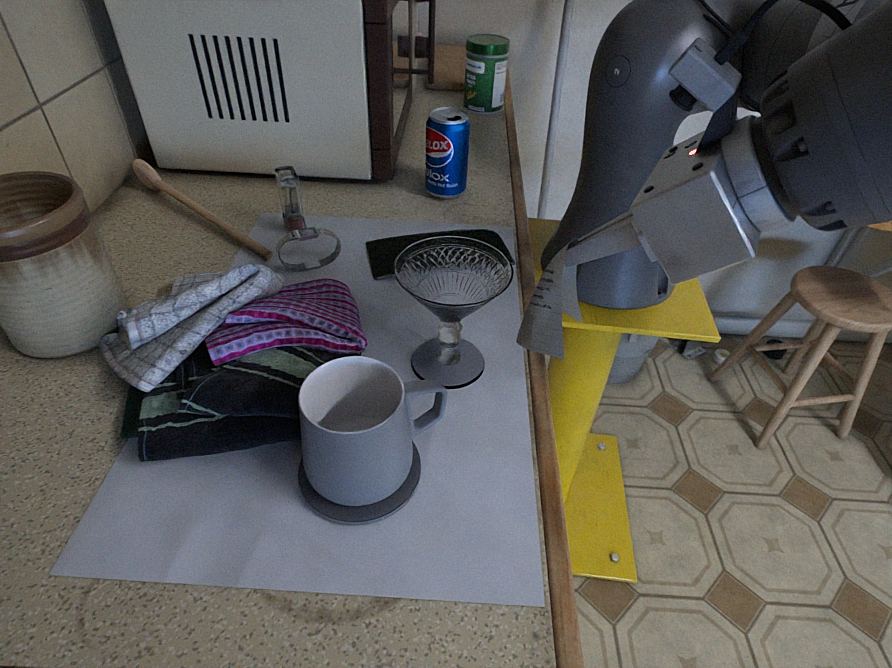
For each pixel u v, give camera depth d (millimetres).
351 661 369
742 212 321
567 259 431
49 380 544
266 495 458
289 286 650
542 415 534
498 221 805
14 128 630
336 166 845
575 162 1649
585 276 924
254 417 483
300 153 834
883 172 266
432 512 452
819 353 1472
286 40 731
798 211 306
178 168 861
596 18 1396
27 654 365
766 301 1954
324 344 530
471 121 1089
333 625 386
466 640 382
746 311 1988
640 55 700
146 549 420
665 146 774
